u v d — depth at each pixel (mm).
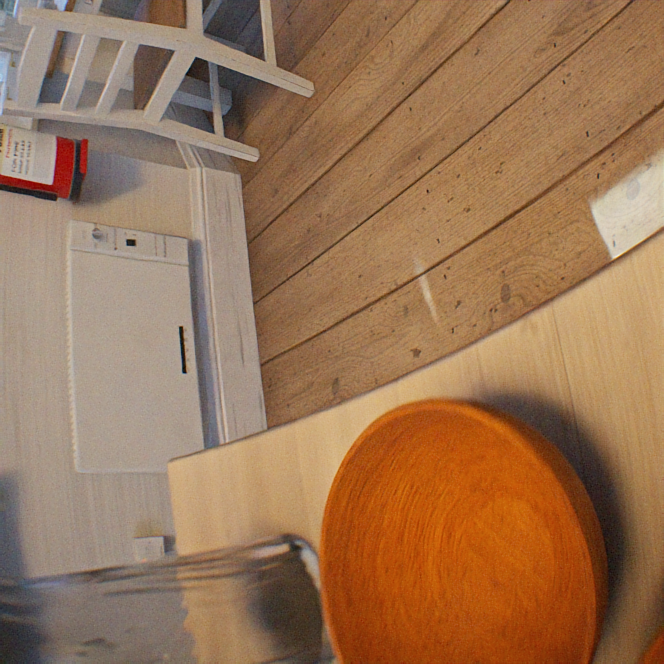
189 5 1462
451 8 1235
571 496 113
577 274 893
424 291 1198
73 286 1370
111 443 1260
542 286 952
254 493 320
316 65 1662
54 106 1444
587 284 171
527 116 1031
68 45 1644
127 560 1197
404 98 1339
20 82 1286
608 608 131
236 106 2067
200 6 1487
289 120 1747
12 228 1377
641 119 825
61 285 1417
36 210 1449
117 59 1376
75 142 1447
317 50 1670
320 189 1566
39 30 1178
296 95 1732
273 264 1715
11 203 1401
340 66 1563
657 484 131
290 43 1805
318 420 279
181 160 1894
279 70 1585
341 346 1401
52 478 1173
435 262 1186
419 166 1263
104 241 1481
